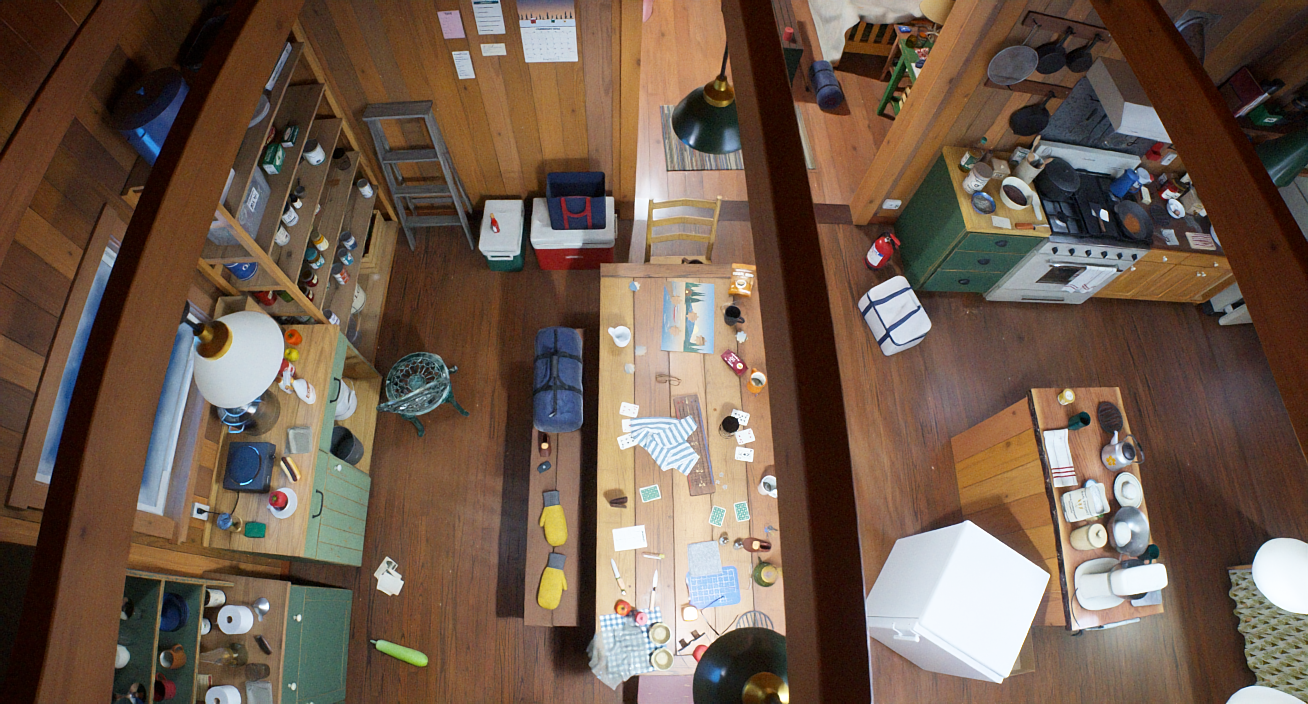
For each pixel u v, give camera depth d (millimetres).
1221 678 3059
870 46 4816
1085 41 2646
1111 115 2692
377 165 3760
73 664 860
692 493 2828
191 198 1284
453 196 3773
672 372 3089
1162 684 3069
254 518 2642
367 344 3856
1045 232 3302
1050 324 4083
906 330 3788
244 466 2656
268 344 1549
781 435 1113
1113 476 2705
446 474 3626
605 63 3047
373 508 3534
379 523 3500
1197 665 3101
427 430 3732
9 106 1435
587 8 2721
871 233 4347
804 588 943
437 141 3411
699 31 5184
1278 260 1226
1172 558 3392
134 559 2071
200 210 1324
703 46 5102
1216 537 3435
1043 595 2683
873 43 4789
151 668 1791
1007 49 2710
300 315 3132
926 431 3762
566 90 3222
